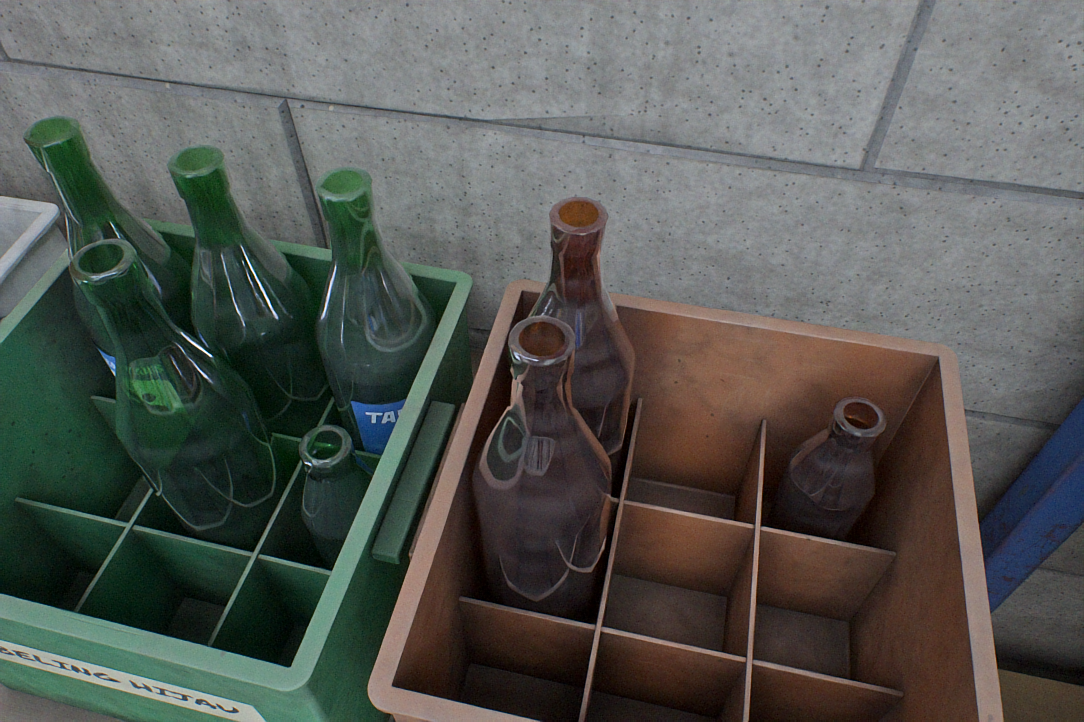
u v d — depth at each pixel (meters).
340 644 0.407
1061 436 0.613
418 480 0.449
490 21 0.505
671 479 0.625
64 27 0.580
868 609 0.522
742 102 0.508
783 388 0.520
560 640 0.481
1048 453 0.628
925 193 0.527
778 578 0.536
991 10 0.436
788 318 0.635
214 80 0.585
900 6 0.445
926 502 0.450
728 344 0.501
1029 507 0.644
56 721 0.528
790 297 0.618
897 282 0.585
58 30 0.583
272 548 0.506
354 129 0.591
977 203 0.524
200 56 0.573
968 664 0.363
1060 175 0.497
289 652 0.550
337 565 0.390
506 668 0.537
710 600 0.571
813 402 0.524
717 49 0.486
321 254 0.527
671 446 0.593
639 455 0.611
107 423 0.588
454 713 0.346
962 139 0.494
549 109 0.542
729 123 0.520
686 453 0.596
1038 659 0.945
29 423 0.515
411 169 0.607
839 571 0.513
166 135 0.635
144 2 0.550
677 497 0.623
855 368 0.493
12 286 0.535
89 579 0.584
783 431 0.552
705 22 0.475
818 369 0.500
